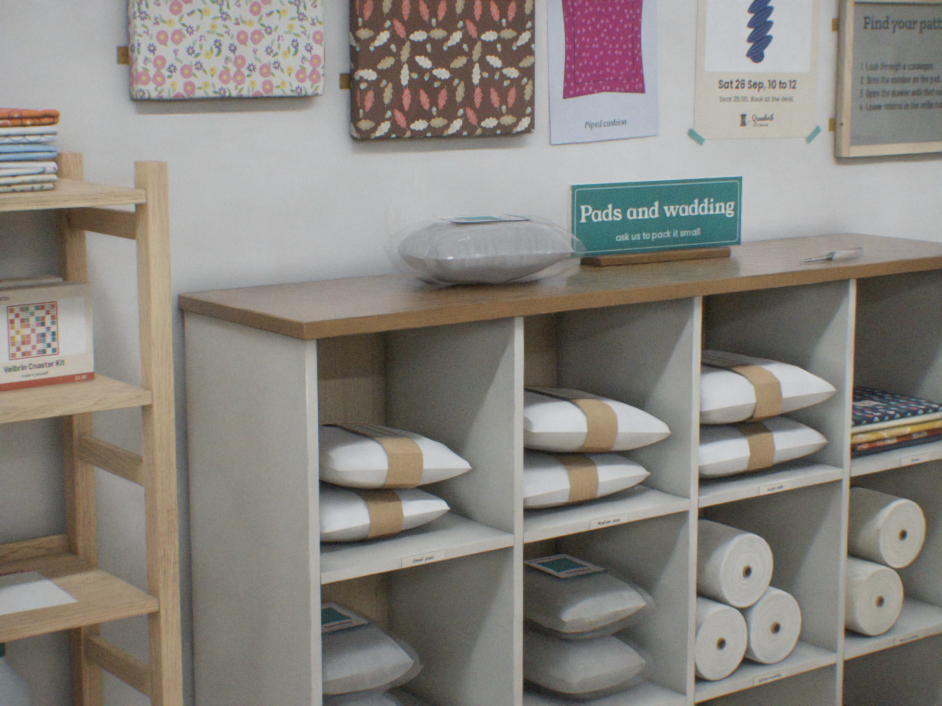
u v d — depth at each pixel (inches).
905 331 154.62
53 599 108.94
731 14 149.37
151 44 117.99
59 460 119.55
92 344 110.47
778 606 139.92
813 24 155.12
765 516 147.79
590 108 141.84
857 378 159.51
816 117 156.92
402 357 130.65
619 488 130.12
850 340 138.96
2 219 115.04
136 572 124.01
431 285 125.68
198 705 126.87
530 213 139.91
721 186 142.46
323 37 125.61
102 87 117.83
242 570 119.63
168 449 108.18
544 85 139.05
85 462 117.87
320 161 128.23
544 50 138.60
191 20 119.44
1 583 112.19
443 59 131.61
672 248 140.73
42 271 117.09
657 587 135.05
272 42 123.19
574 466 127.61
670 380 131.60
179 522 125.45
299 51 124.52
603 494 129.41
